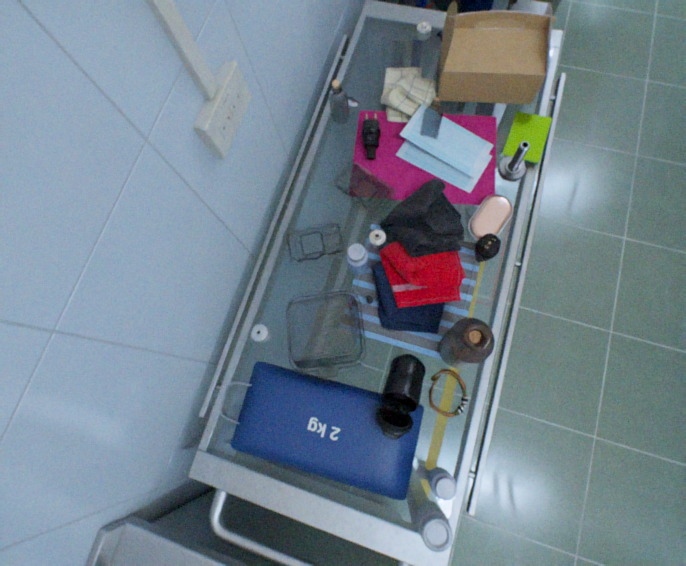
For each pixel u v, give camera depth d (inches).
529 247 30.59
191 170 23.61
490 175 31.85
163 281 23.86
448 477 23.64
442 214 30.27
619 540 52.67
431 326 28.79
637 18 74.83
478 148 32.29
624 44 73.52
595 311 61.03
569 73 72.90
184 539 26.15
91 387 20.32
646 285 61.37
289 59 32.05
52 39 13.92
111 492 24.32
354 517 26.14
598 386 58.10
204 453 28.10
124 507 26.16
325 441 26.16
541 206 66.43
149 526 26.32
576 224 65.04
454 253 29.04
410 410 25.97
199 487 37.64
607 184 66.41
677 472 54.18
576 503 54.32
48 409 18.03
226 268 31.26
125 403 23.38
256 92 28.45
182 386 29.43
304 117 38.46
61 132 15.15
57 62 14.28
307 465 26.06
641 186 65.77
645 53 72.60
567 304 61.71
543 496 54.93
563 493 54.80
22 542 18.54
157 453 28.45
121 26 16.43
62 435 19.25
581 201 66.03
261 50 27.55
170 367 27.14
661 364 58.10
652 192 65.32
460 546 54.22
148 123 19.32
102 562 24.35
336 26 40.13
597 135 69.01
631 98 70.36
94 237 18.00
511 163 30.60
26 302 15.61
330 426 26.38
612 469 55.03
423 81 34.72
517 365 59.96
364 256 27.66
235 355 29.85
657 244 62.92
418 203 29.52
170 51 19.43
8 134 13.34
